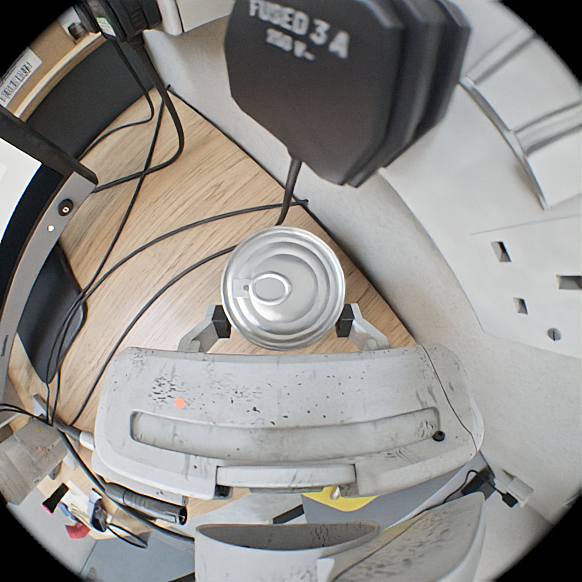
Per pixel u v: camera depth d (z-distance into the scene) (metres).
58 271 0.203
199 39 0.097
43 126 0.104
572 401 0.050
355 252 0.256
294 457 0.075
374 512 0.438
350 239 0.240
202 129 0.229
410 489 0.436
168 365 0.103
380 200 0.146
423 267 0.161
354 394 0.094
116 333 0.228
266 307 0.139
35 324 0.198
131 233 0.226
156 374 0.098
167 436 0.077
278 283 0.140
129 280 0.228
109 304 0.226
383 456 0.069
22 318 0.192
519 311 0.050
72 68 0.071
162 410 0.084
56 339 0.203
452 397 0.085
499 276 0.051
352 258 0.279
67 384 0.218
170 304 0.235
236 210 0.239
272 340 0.141
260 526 0.075
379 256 0.214
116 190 0.220
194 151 0.230
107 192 0.219
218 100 0.185
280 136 0.052
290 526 0.077
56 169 0.087
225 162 0.235
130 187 0.223
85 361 0.222
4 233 0.068
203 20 0.055
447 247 0.067
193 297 0.238
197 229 0.235
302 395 0.095
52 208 0.107
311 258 0.141
